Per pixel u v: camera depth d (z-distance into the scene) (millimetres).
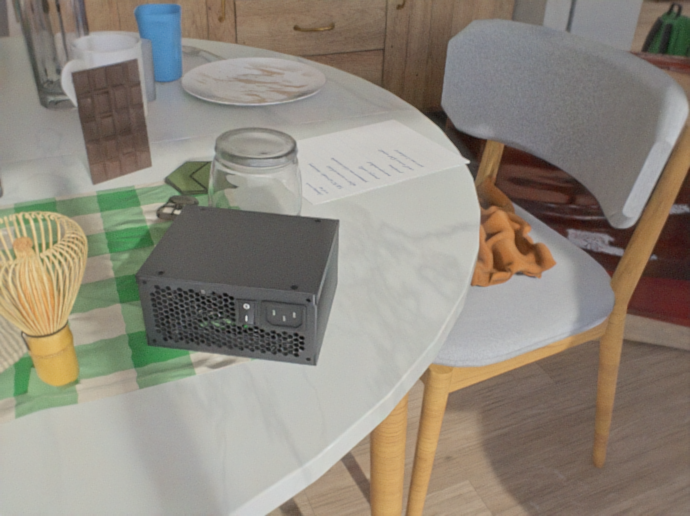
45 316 394
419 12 2311
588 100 1044
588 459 1344
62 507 364
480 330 943
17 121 825
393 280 557
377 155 767
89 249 582
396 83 2424
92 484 377
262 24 2118
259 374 458
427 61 2427
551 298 1010
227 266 452
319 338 462
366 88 964
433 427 985
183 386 446
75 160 735
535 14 2406
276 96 909
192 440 407
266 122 843
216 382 450
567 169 1100
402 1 2264
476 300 996
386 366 468
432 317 517
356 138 807
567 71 1074
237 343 462
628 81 958
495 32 1136
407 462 1326
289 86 945
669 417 1448
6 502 365
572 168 1086
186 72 1003
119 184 689
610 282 1064
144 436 408
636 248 1011
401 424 698
